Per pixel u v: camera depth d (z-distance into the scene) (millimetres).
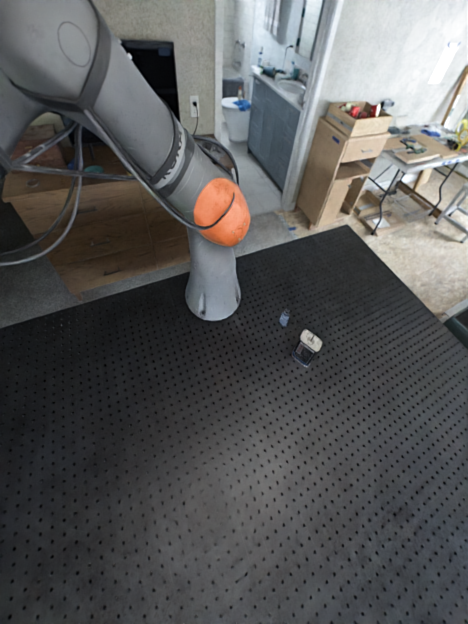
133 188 1464
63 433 649
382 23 1929
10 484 579
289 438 703
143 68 1349
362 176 2478
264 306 962
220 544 561
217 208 559
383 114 2142
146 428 677
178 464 638
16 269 1975
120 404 704
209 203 547
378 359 885
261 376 799
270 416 732
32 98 316
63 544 533
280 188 3153
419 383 849
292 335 901
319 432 722
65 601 489
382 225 2862
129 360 780
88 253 1613
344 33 1849
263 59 3464
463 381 873
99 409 691
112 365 765
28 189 1251
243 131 3697
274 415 734
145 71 1361
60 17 250
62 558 521
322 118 2182
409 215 3117
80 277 1707
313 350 757
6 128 313
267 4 3019
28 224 1337
